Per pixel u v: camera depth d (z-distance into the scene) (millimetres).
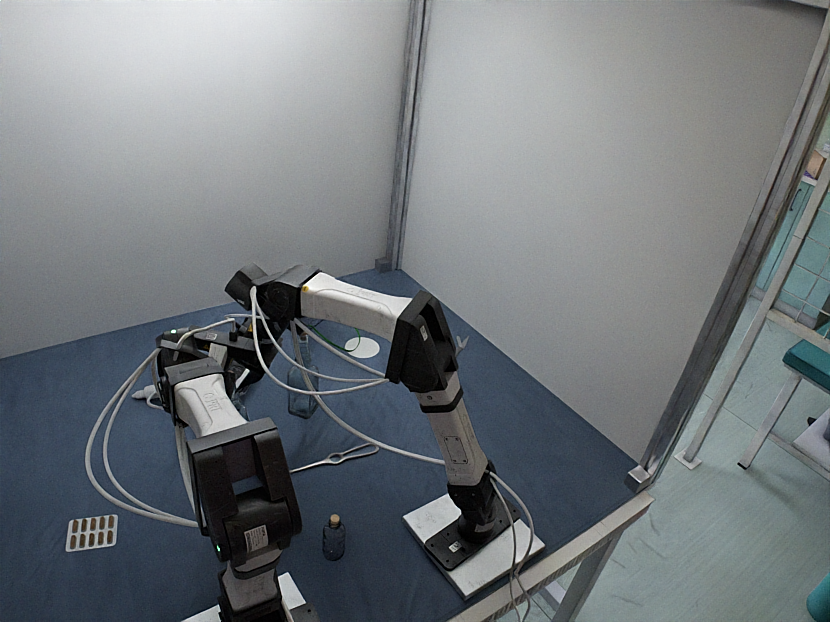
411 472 1198
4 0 995
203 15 1221
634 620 1750
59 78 1120
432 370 868
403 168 1706
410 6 1489
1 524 969
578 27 1139
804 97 799
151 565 952
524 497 1173
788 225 3354
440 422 941
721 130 957
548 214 1334
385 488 1156
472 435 967
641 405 1241
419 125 1649
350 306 901
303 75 1426
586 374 1354
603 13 1084
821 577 1921
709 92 956
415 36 1504
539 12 1208
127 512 1033
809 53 809
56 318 1368
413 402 1379
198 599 914
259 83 1373
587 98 1167
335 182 1644
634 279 1182
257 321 998
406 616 933
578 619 1741
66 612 859
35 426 1172
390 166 1726
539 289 1416
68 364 1346
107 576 923
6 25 1018
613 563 1925
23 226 1221
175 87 1266
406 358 877
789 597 1847
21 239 1231
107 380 1318
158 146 1310
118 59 1168
